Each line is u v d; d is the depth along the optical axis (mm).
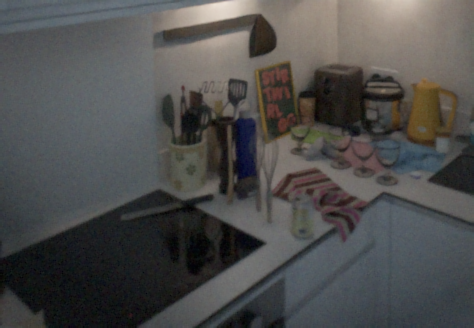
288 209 1781
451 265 1769
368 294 1902
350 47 2751
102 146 1797
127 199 1866
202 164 1936
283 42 2477
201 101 1997
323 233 1635
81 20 1341
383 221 1932
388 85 2441
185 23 2036
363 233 1847
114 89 1816
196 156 1909
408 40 2525
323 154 2212
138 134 1902
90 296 1358
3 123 1549
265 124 2333
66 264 1493
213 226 1675
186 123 1886
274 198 1856
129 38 1847
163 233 1640
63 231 1661
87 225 1693
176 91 2026
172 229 1662
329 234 1717
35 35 1602
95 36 1750
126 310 1306
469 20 2318
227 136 1854
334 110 2501
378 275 1948
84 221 1717
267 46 2291
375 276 1935
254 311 1443
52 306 1324
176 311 1306
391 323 1953
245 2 2272
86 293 1370
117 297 1353
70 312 1302
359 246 1833
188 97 2072
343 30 2769
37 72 1614
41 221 1655
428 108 2270
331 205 1782
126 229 1666
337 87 2477
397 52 2570
